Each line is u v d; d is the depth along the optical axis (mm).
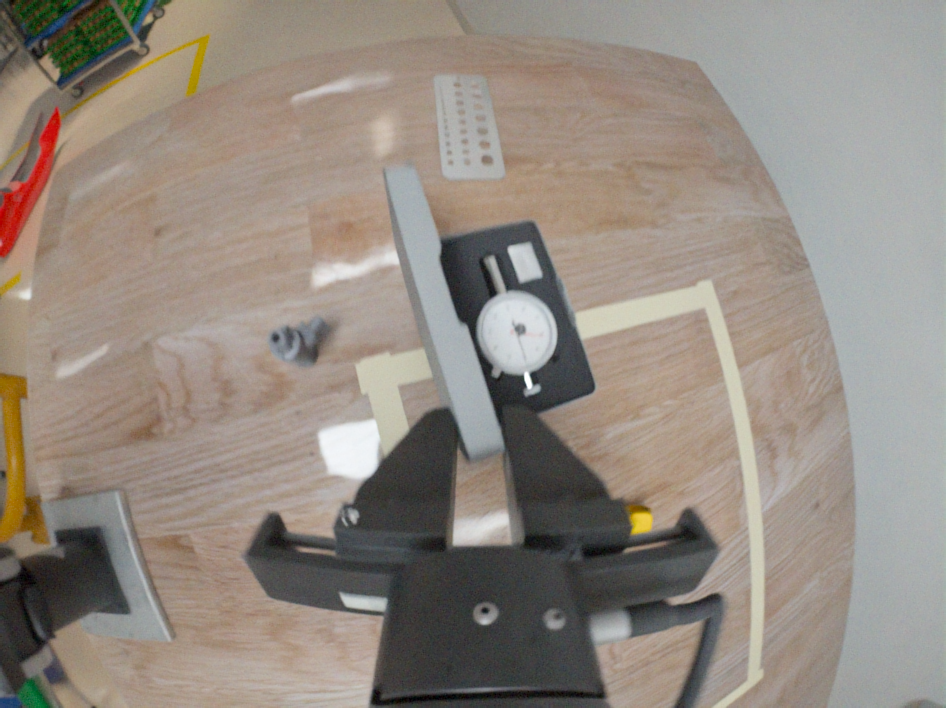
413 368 276
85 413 222
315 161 294
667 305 319
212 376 252
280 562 86
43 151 890
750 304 339
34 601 95
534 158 326
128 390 236
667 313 317
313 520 246
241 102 296
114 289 246
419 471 130
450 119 320
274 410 256
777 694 264
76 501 196
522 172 321
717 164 373
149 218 262
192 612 211
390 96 318
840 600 302
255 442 249
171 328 251
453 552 80
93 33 802
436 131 317
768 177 393
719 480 299
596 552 98
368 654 231
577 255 313
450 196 306
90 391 227
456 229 301
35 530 732
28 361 212
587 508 102
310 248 281
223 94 295
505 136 326
